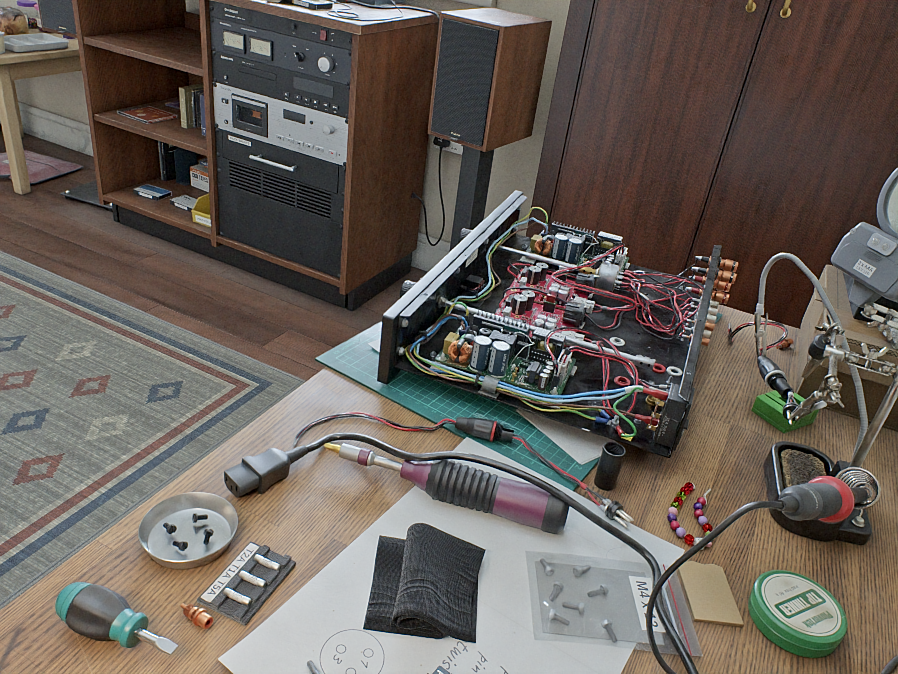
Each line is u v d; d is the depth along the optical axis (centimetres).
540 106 224.9
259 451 64.8
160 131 241.5
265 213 231.9
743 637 53.9
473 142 196.2
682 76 183.7
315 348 215.6
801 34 168.9
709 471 69.7
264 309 231.3
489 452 67.8
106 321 214.2
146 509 57.7
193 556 54.2
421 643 50.3
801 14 167.4
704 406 79.0
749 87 177.9
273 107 213.8
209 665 47.2
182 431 177.2
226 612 50.2
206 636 49.0
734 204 190.2
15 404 178.9
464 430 69.0
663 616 52.8
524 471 59.9
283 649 48.7
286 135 215.7
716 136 185.6
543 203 214.5
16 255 242.4
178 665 47.0
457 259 83.8
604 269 91.7
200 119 249.3
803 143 177.4
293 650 48.7
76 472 161.9
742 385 83.5
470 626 51.5
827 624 53.4
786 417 67.0
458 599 52.9
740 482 68.9
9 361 193.0
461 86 192.2
